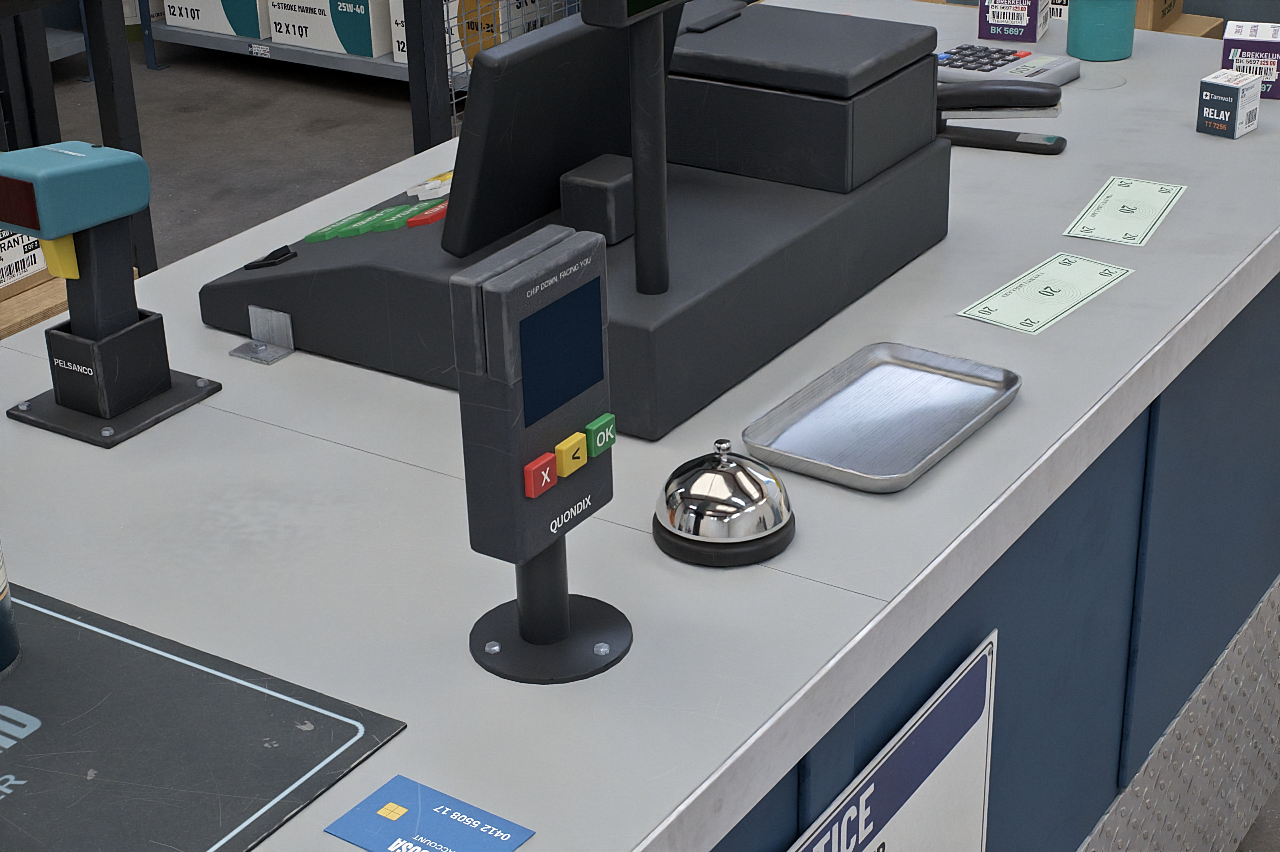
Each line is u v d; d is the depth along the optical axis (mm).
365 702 1084
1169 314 1521
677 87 1573
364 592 1188
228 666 1115
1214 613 1975
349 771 1026
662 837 983
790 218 1485
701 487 1201
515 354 1016
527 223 1460
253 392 1443
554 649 1119
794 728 1083
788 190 1539
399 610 1169
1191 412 1763
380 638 1142
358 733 1053
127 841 976
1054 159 1848
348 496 1297
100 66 2966
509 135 1379
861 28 1597
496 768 1027
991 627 1459
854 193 1529
